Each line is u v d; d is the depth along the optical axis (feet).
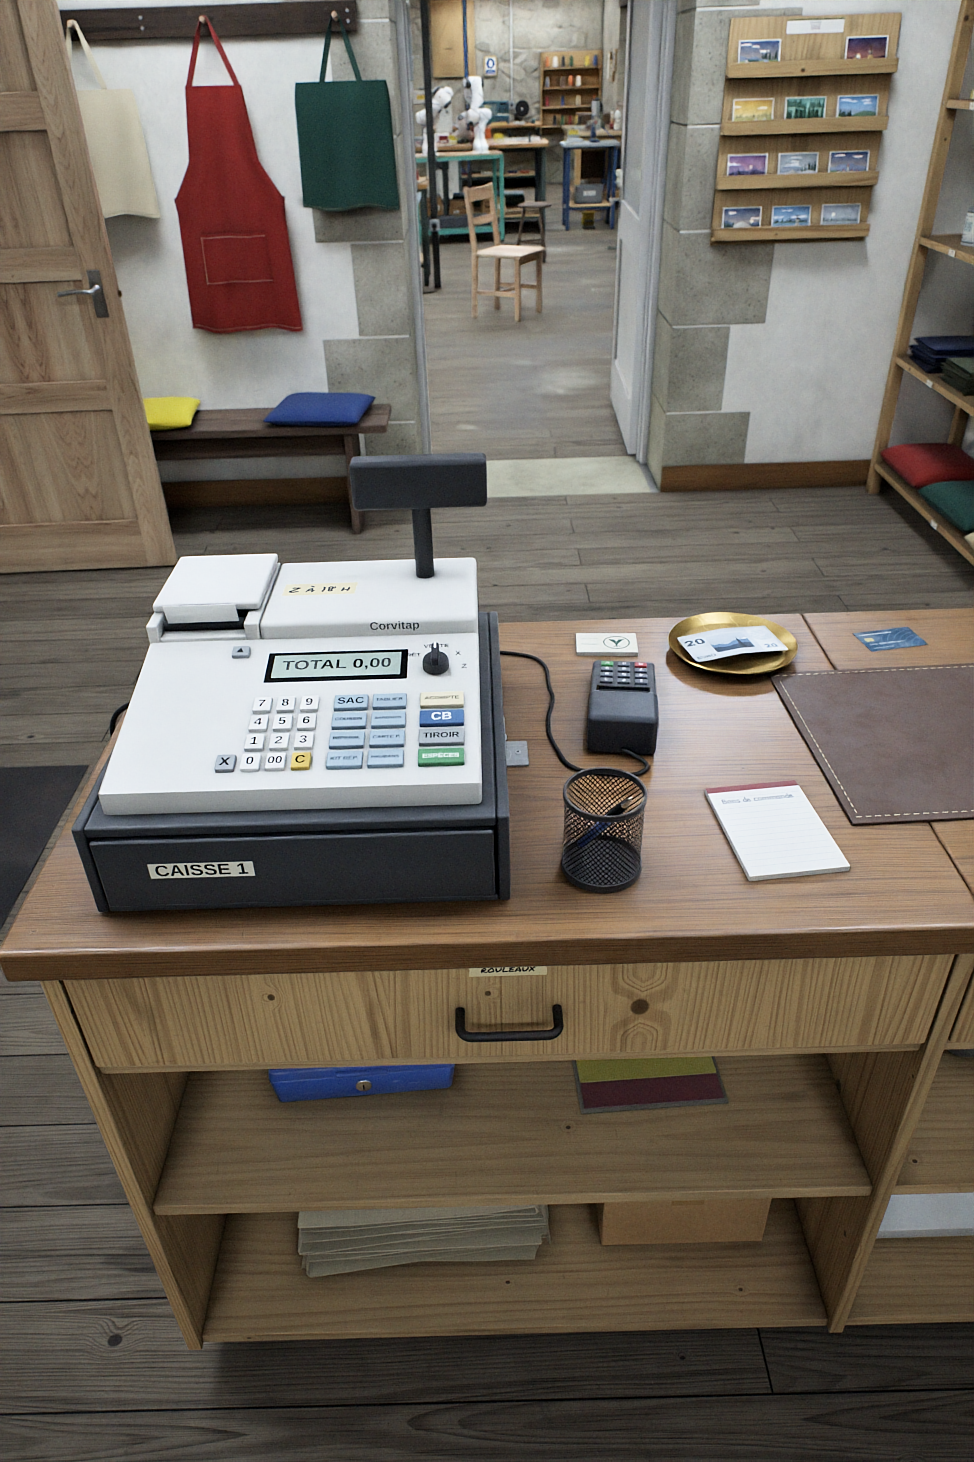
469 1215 4.761
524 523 13.738
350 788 3.033
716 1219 4.848
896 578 11.970
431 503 3.603
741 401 13.868
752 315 13.227
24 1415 4.729
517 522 13.776
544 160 35.545
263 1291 4.829
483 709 3.523
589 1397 4.724
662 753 3.891
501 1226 4.833
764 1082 4.468
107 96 11.574
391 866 3.105
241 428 12.829
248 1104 4.450
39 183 10.431
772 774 3.757
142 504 12.376
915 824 3.490
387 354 13.449
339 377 13.610
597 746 3.874
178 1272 4.369
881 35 11.493
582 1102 4.401
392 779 3.046
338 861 3.091
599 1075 4.503
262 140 12.043
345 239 12.654
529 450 16.328
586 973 3.268
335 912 3.208
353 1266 4.864
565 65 49.377
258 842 3.044
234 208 12.188
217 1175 4.167
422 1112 4.390
